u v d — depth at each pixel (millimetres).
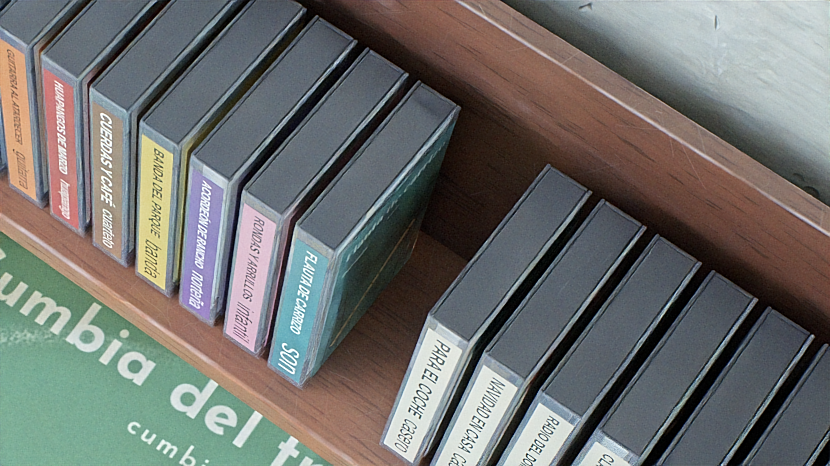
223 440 811
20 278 840
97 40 586
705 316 552
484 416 577
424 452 651
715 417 539
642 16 556
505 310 562
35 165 665
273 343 645
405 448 638
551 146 588
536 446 569
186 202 612
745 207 546
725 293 556
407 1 577
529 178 611
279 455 809
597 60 587
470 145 618
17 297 836
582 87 553
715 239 569
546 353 554
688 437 537
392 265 653
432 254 682
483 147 614
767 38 528
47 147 650
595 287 609
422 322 671
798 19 514
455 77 593
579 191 568
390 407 657
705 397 542
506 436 612
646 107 546
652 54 567
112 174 617
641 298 554
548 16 586
